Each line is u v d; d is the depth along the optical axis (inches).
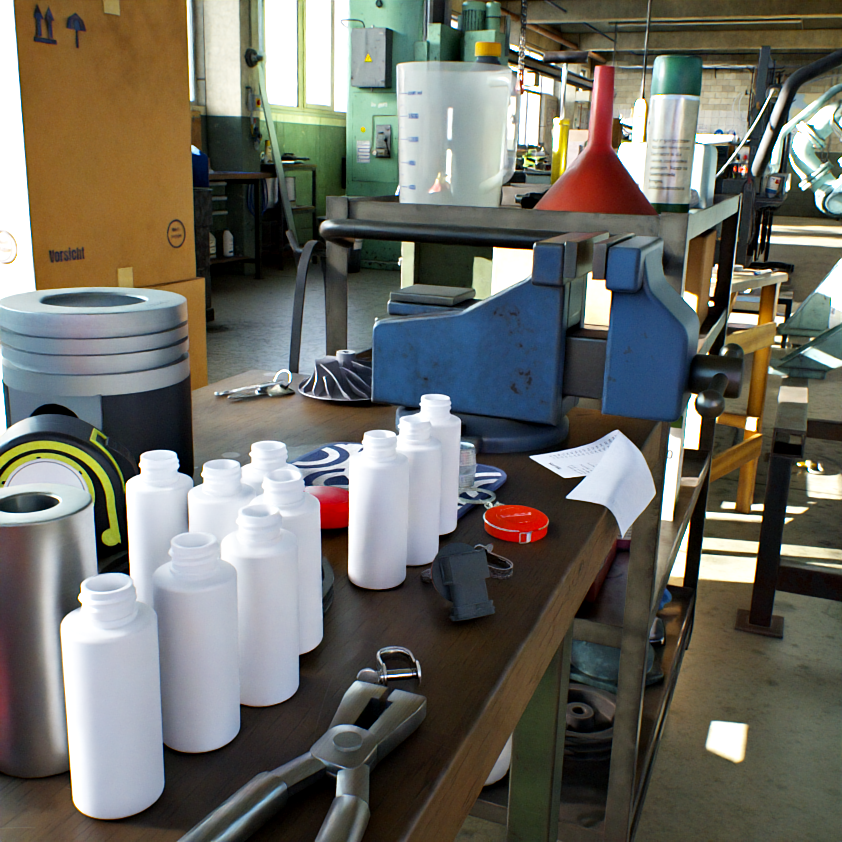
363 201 46.86
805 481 134.09
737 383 30.14
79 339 24.41
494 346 31.55
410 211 46.08
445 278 123.23
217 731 15.38
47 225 75.15
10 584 13.83
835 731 75.11
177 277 90.64
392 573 21.29
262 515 16.75
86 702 13.31
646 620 46.40
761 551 89.42
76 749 13.63
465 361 32.05
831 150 782.55
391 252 359.35
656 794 67.02
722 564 105.63
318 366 37.71
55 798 14.26
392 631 19.53
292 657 16.84
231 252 320.55
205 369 96.23
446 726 16.34
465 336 31.84
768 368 108.29
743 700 79.05
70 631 13.24
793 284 352.84
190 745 15.30
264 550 16.12
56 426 21.83
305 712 16.63
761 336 111.00
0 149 73.13
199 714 15.17
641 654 46.90
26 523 13.67
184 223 90.62
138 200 84.31
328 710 16.71
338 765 14.50
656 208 51.56
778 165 126.50
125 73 80.79
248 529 16.17
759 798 66.92
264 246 352.79
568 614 23.26
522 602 20.97
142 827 13.71
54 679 14.37
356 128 356.55
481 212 44.81
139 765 13.76
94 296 27.89
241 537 16.31
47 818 13.83
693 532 78.32
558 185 46.77
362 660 18.38
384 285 317.86
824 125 125.54
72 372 24.82
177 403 26.54
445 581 20.05
